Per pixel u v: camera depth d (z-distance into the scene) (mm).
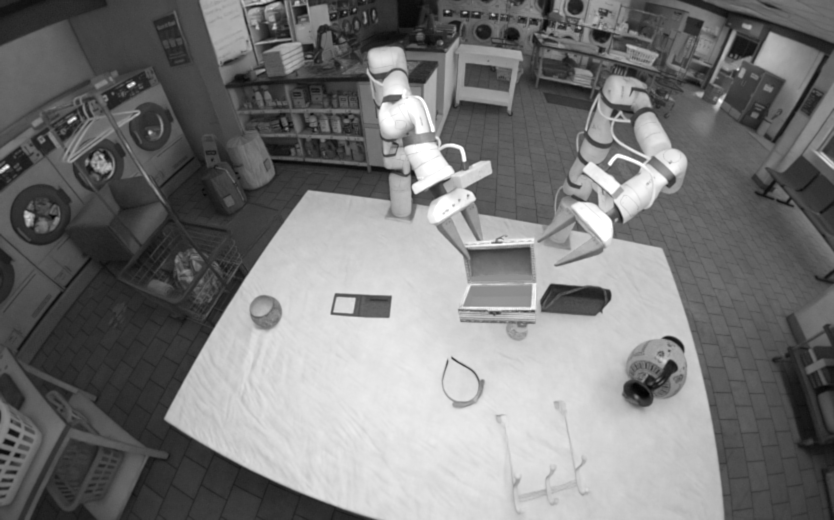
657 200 2843
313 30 3822
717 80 6947
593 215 558
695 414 697
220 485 1234
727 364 1546
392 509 621
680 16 4911
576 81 4871
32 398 751
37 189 1546
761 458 1059
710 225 2564
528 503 612
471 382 860
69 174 1843
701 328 1774
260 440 732
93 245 1820
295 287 1110
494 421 775
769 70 4415
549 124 4022
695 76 7133
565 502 600
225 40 2410
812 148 3489
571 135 3808
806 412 1140
